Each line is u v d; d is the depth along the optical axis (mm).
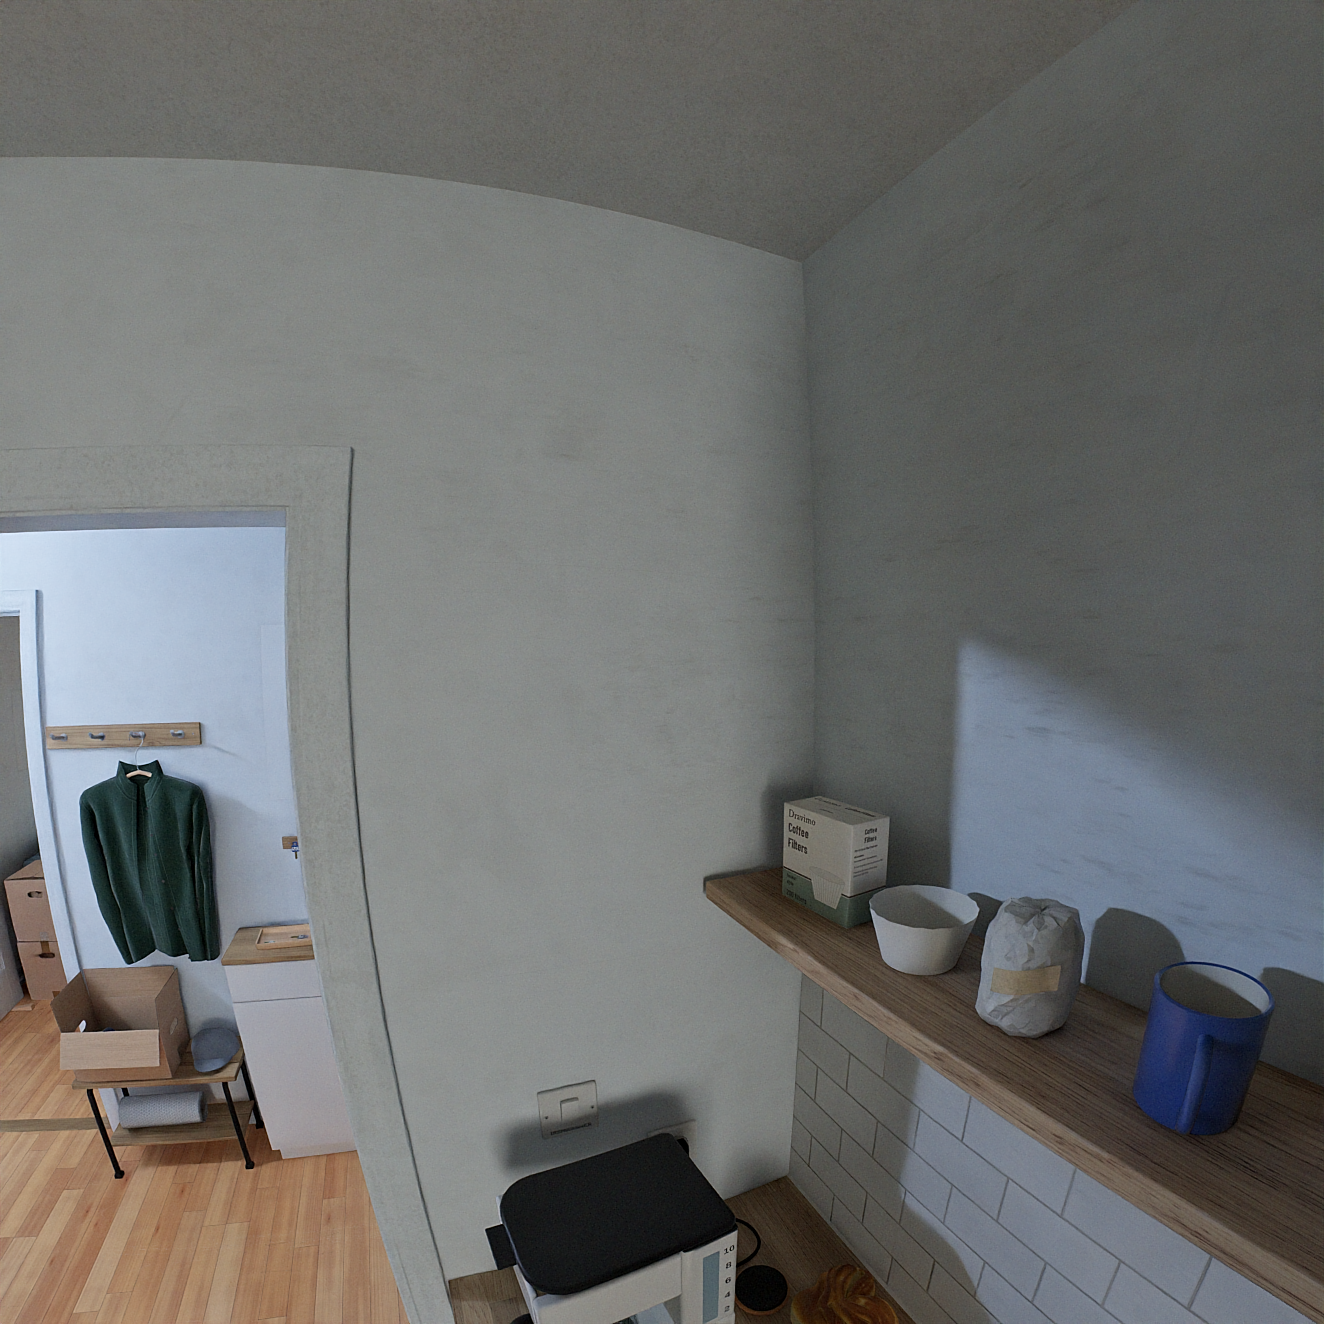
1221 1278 320
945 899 619
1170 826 437
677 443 806
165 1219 1331
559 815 762
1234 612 388
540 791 751
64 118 401
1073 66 423
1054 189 477
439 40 437
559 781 760
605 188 698
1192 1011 299
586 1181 632
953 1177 613
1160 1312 357
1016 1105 363
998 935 449
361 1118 650
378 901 671
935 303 645
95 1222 1234
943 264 625
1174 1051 305
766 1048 914
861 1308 629
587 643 768
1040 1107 349
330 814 633
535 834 750
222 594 1837
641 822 808
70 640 1610
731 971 878
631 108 557
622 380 769
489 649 718
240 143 515
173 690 1777
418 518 676
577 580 759
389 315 642
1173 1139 292
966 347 613
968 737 649
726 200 728
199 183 526
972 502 629
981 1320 535
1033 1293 481
